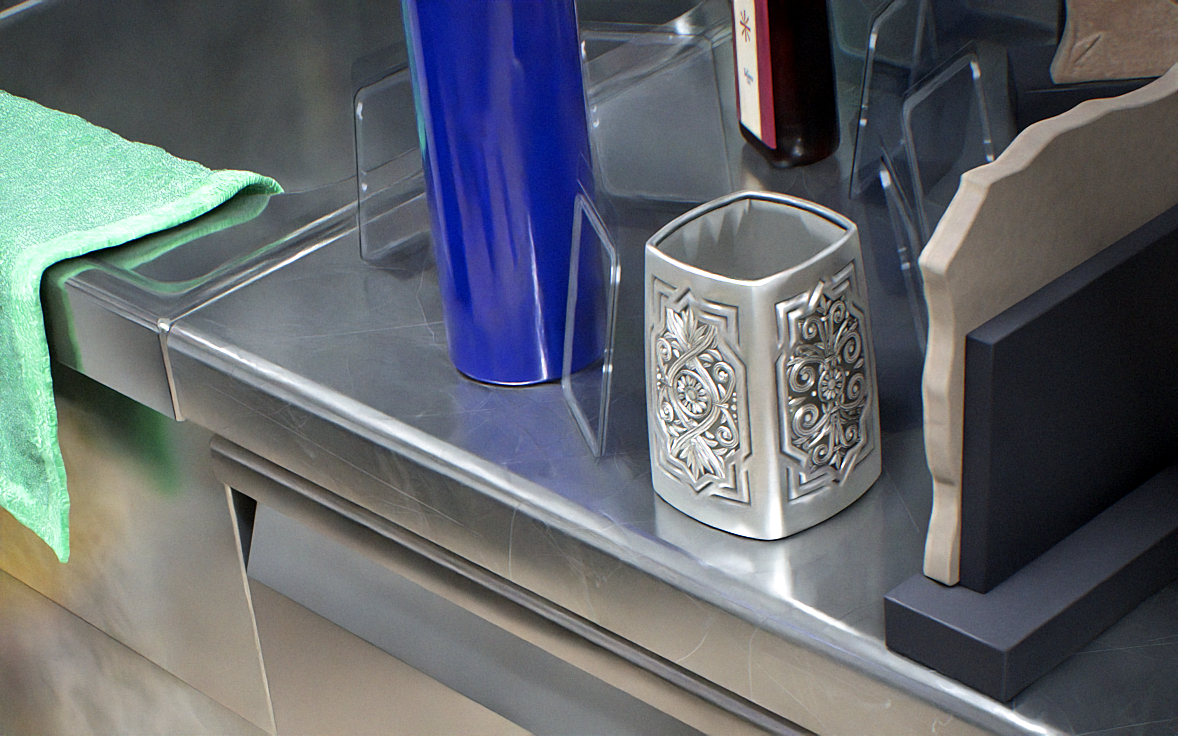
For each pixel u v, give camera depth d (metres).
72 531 1.491
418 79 1.098
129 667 1.532
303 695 1.358
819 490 1.029
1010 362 0.900
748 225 1.048
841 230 1.010
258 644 1.381
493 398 1.155
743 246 1.053
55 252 1.321
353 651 1.296
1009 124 1.308
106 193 1.389
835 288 0.997
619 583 1.062
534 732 1.201
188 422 1.326
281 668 1.363
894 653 0.961
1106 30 1.264
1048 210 0.904
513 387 1.160
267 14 1.809
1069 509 0.959
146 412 1.356
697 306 0.996
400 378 1.181
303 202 1.362
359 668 1.299
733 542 1.035
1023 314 0.903
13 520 1.547
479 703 1.226
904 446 1.075
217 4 1.779
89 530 1.474
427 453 1.132
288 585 1.321
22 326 1.341
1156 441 0.981
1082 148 0.905
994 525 0.930
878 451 1.051
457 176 1.109
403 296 1.246
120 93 1.751
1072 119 0.903
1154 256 0.935
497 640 1.212
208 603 1.402
